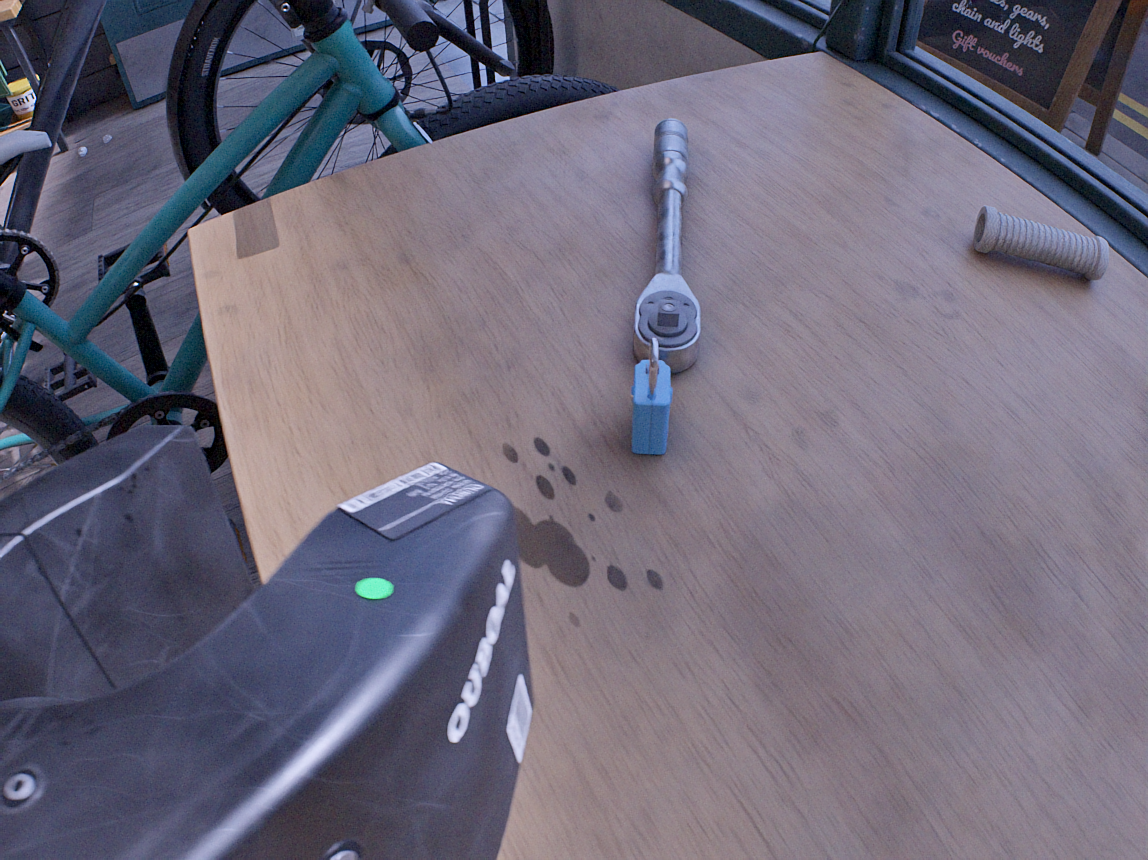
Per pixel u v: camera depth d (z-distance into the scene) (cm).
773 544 35.4
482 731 11.2
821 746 29.1
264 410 41.9
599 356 43.6
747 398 41.2
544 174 56.1
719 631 32.7
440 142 60.2
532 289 47.5
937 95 65.7
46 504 10.7
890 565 34.3
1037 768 27.3
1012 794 26.7
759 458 38.6
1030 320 44.9
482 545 10.9
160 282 139.4
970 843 25.7
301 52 212.5
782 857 26.2
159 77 194.6
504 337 44.8
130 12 175.7
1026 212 53.0
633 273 48.2
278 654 8.2
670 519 36.5
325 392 42.6
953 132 61.0
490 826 12.3
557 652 32.4
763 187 54.4
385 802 8.4
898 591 33.4
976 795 26.9
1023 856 24.9
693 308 42.6
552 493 37.6
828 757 28.7
